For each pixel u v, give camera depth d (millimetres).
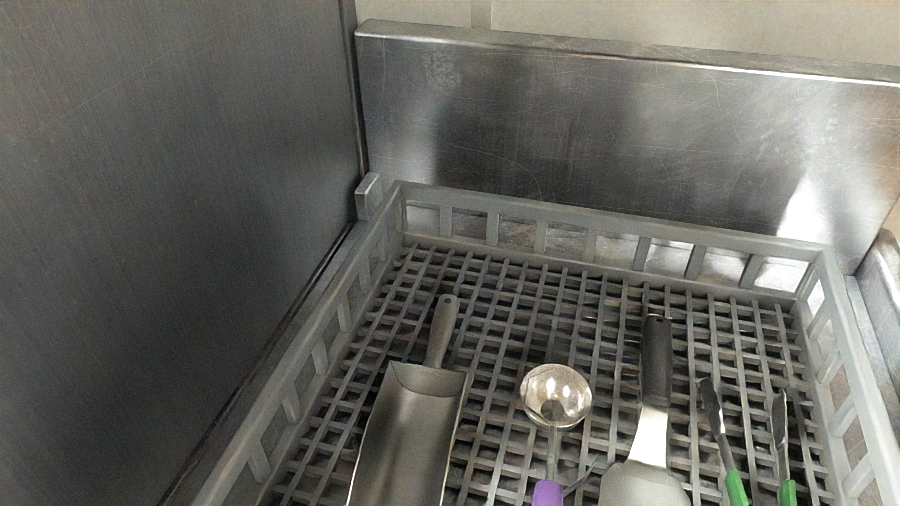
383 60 739
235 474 457
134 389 471
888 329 648
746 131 670
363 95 778
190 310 523
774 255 652
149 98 435
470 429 584
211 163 517
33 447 388
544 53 678
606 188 765
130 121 421
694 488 520
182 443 545
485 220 842
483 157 787
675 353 654
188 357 532
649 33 700
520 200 707
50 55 353
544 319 680
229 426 590
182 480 548
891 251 704
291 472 551
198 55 478
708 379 573
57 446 406
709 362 644
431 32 717
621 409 591
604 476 524
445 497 531
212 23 488
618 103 690
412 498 514
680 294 721
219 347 577
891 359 632
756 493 516
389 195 718
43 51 348
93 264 410
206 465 558
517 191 806
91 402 430
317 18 655
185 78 468
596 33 716
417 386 591
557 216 699
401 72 742
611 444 554
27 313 367
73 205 386
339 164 776
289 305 706
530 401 579
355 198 821
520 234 817
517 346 648
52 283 381
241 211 575
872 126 630
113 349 442
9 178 341
